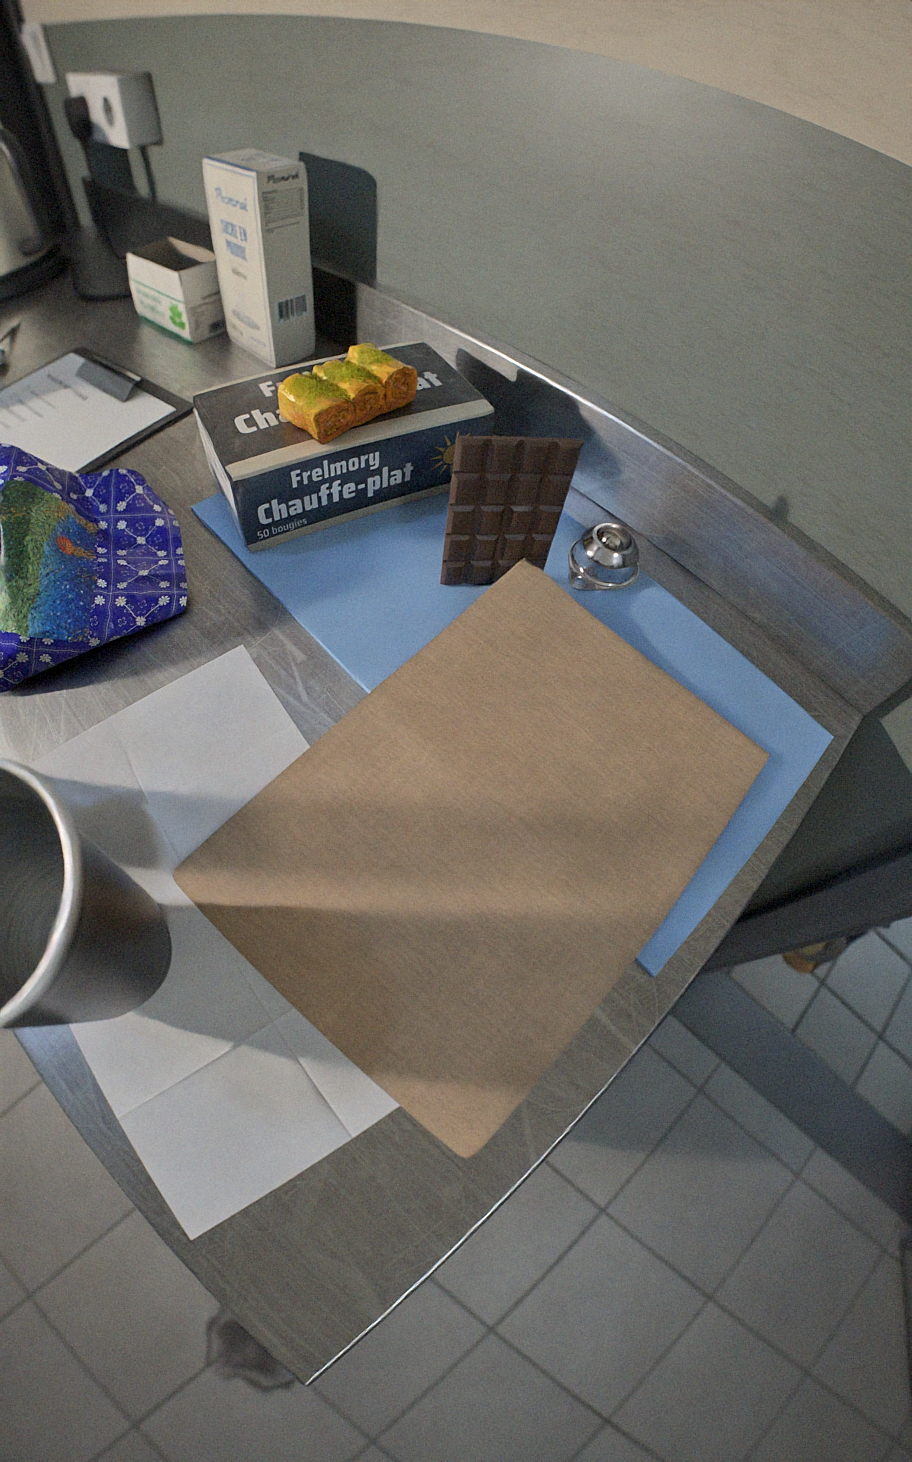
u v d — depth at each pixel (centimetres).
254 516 37.5
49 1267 76.4
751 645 41.8
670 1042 109.8
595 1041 28.4
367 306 49.0
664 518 42.9
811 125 20.4
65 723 33.3
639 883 31.7
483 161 33.4
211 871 30.0
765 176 23.6
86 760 32.3
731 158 24.0
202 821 31.6
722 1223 92.9
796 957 93.9
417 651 37.8
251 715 34.9
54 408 47.1
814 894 56.2
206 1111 24.8
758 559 39.1
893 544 32.4
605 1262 88.7
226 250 44.9
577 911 30.8
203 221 55.6
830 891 54.0
